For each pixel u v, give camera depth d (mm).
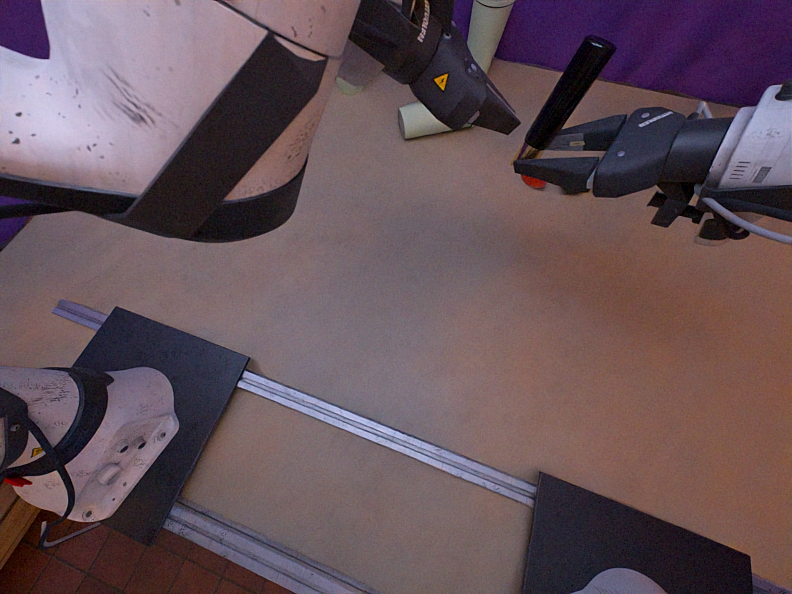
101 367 513
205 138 103
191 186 114
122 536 1113
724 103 845
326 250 630
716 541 448
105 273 616
